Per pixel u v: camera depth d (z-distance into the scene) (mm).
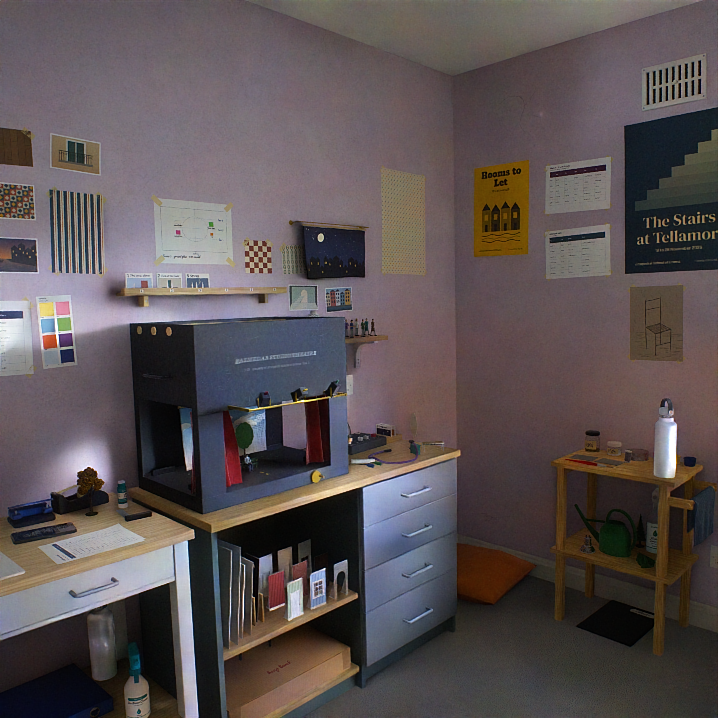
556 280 2843
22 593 1389
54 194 1856
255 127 2340
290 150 2459
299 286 2523
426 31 2593
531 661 2319
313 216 2558
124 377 2040
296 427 2553
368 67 2729
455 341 3261
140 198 2045
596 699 2081
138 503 2023
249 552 2382
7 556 1498
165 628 1969
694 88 2363
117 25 1957
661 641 2313
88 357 1955
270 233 2414
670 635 2458
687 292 2458
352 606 2179
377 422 2884
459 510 3334
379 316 2857
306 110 2504
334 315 2666
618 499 2724
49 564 1450
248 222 2342
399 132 2887
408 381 3019
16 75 1763
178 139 2127
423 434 3118
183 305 2175
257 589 1965
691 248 2429
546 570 2982
